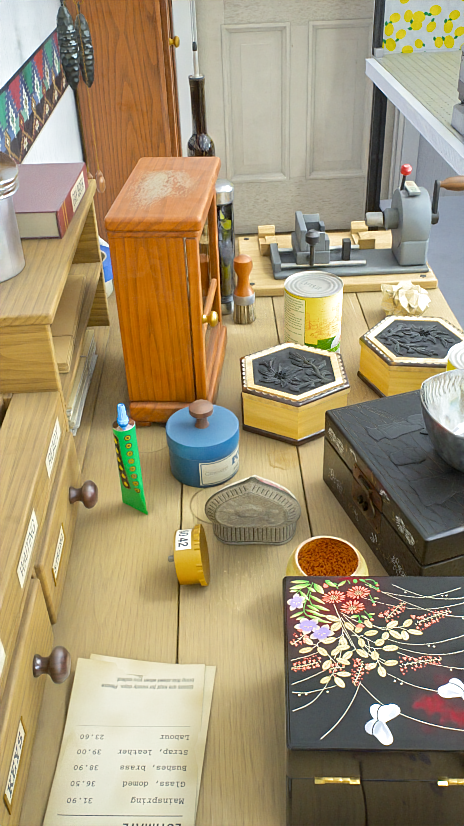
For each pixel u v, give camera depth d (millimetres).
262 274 1231
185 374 887
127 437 747
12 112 1253
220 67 2956
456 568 669
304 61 2955
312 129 3103
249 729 600
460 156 1757
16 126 1275
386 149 3155
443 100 2147
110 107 1831
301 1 2839
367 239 1278
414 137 3017
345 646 527
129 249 805
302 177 3207
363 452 732
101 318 1119
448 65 2508
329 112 3068
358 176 3209
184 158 930
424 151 3062
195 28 2844
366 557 744
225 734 597
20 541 594
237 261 1080
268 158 3161
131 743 592
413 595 562
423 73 2426
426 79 2359
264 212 3286
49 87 1551
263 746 588
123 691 629
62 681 591
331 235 1351
